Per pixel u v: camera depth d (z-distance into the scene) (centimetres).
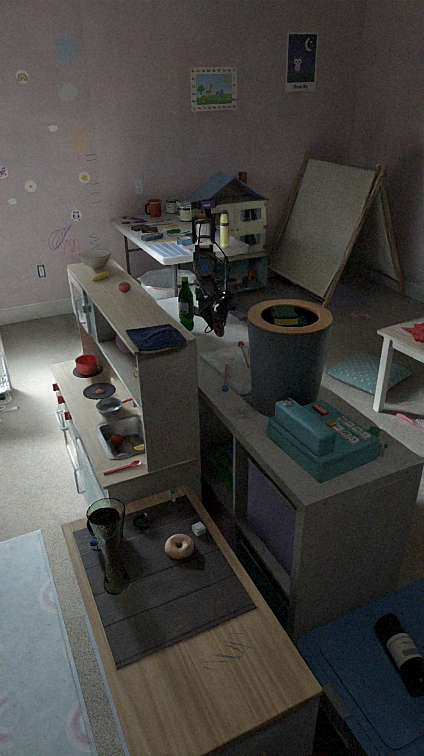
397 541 155.7
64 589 200.1
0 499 243.8
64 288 430.2
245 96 425.9
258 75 423.0
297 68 434.2
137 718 114.1
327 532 138.0
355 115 474.6
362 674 141.1
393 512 147.8
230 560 151.2
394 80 426.4
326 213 434.9
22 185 383.7
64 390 221.7
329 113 464.5
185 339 157.9
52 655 176.4
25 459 269.5
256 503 164.7
